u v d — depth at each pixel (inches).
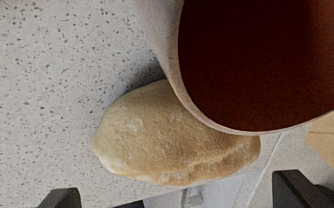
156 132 5.63
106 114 5.83
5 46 5.25
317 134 10.20
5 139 6.52
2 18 4.94
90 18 5.42
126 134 5.58
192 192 21.48
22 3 4.90
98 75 6.25
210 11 5.84
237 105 3.92
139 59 6.33
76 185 8.30
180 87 2.73
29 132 6.61
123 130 5.58
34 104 6.20
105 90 6.55
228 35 5.33
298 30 4.75
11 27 5.08
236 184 15.22
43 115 6.44
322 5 4.59
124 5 5.47
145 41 6.10
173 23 2.28
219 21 5.68
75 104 6.53
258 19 5.34
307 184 3.19
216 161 6.64
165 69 2.71
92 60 5.98
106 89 6.55
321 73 4.19
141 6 2.90
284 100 4.10
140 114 5.55
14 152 6.83
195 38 5.22
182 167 5.94
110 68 6.24
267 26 5.15
